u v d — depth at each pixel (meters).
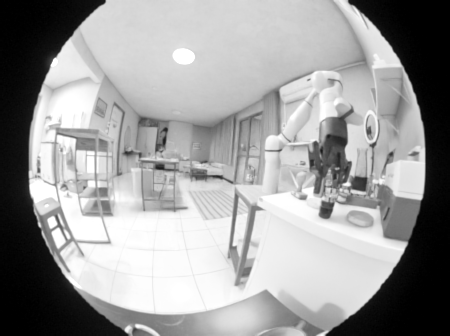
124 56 0.959
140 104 3.046
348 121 0.162
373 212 0.120
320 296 0.077
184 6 0.454
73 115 0.884
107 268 0.297
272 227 0.266
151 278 0.433
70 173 0.941
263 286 0.230
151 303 0.232
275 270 0.217
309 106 0.485
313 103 1.473
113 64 1.010
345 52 0.564
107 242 0.530
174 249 0.814
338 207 0.204
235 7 0.518
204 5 0.483
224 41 1.070
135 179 1.642
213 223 1.391
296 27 0.610
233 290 0.473
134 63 1.223
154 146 4.702
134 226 0.951
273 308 0.101
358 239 0.075
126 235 0.761
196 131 5.970
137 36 0.688
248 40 1.016
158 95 2.613
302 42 0.803
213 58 1.429
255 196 0.577
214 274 0.614
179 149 5.372
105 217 0.852
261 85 2.080
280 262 0.213
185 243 0.932
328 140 0.188
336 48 0.604
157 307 0.221
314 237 0.160
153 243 0.809
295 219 0.200
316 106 1.430
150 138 4.598
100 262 0.298
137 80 1.759
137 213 1.231
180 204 1.670
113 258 0.423
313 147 0.188
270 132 2.173
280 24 0.647
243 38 0.991
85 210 0.669
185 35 0.920
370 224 0.084
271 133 2.124
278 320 0.063
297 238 0.194
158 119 4.907
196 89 2.439
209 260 0.760
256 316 0.087
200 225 1.305
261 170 2.317
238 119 3.745
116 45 0.648
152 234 0.933
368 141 0.657
